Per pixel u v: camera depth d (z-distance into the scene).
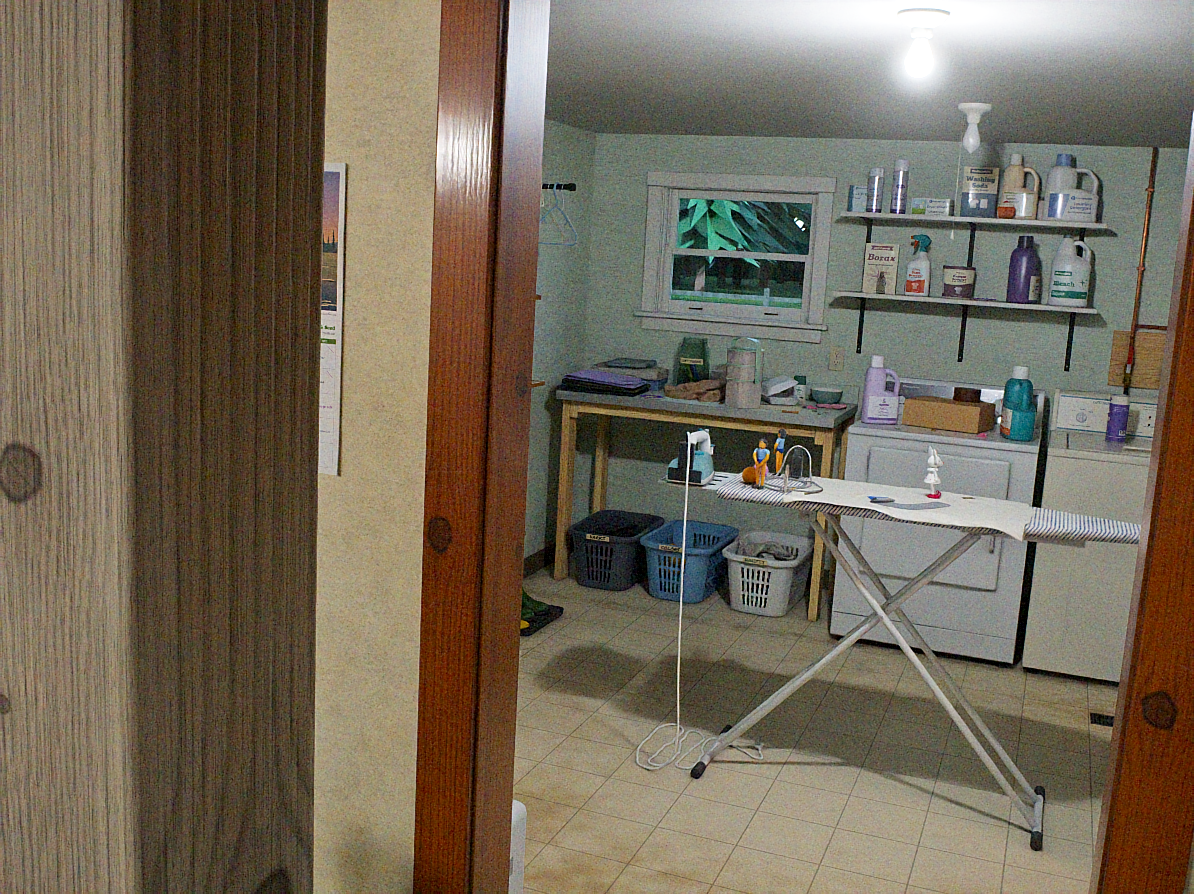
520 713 4.033
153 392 0.560
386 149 1.591
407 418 1.635
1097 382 5.184
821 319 5.580
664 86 4.071
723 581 5.731
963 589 4.745
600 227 5.943
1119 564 4.503
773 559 5.353
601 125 5.489
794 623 5.200
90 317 0.546
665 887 2.971
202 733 0.622
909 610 4.836
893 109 4.312
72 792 0.592
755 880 3.027
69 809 0.594
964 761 3.829
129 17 0.520
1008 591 4.680
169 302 0.563
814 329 5.601
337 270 1.636
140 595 0.567
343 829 1.772
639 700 4.211
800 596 5.536
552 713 4.049
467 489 1.594
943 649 4.807
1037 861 3.193
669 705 4.179
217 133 0.581
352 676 1.728
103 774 0.582
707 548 5.335
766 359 5.721
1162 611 1.293
